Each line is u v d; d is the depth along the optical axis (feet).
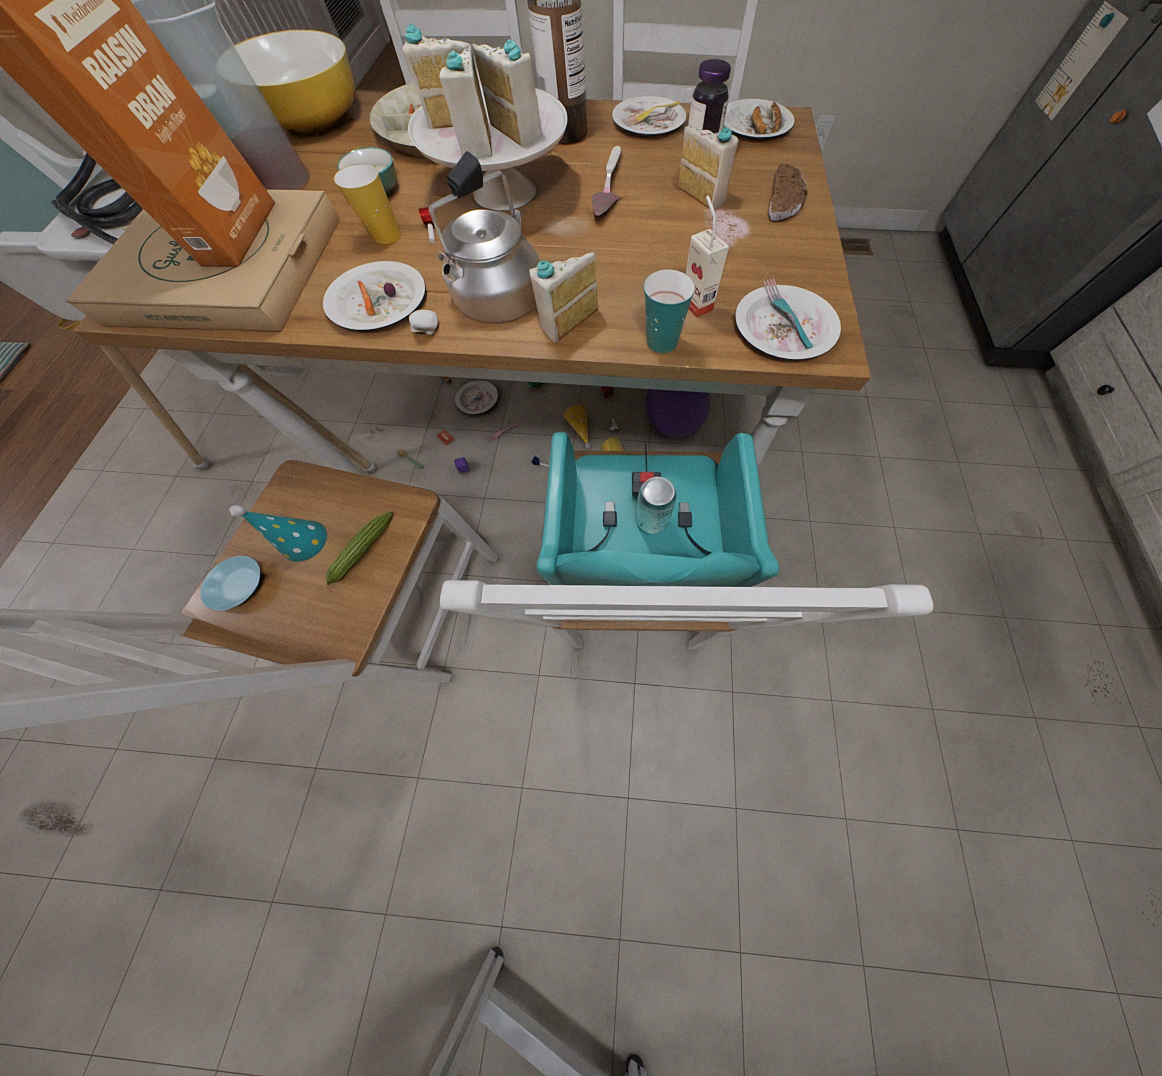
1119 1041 2.783
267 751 3.496
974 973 2.922
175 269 2.064
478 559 4.191
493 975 2.723
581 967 2.940
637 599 0.999
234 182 2.042
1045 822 3.281
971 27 4.426
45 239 2.530
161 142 1.715
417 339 2.071
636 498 2.422
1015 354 4.993
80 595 4.050
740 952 2.970
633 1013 2.843
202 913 3.066
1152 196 3.471
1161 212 3.499
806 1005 2.858
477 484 4.547
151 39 1.680
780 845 3.224
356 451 4.727
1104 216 3.829
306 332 2.092
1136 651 3.811
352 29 8.077
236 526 4.347
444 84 1.890
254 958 2.963
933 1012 2.842
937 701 3.642
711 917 3.049
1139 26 3.659
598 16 4.567
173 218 1.853
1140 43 3.642
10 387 5.125
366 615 2.474
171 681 1.425
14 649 1.418
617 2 3.375
